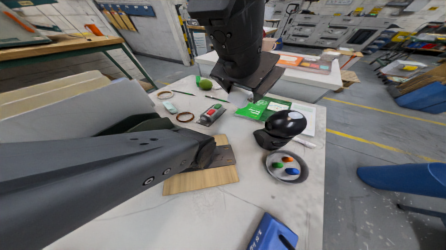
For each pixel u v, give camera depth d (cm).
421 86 158.9
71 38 92.3
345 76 179.5
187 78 56.5
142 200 20.8
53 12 97.2
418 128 136.8
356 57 192.7
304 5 424.1
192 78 56.7
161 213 19.6
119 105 17.2
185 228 18.3
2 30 63.3
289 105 40.6
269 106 39.9
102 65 140.0
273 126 20.0
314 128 33.0
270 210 20.3
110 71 149.5
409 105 161.1
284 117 18.6
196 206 20.4
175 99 43.6
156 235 17.7
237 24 8.1
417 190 66.7
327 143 117.7
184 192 21.9
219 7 6.6
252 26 8.7
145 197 21.1
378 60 274.0
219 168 24.0
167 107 37.2
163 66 254.7
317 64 45.8
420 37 206.0
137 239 17.3
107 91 14.4
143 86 151.4
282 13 367.0
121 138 7.0
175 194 21.6
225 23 7.6
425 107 156.6
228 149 26.3
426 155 110.7
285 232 16.0
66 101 11.8
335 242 67.3
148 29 221.6
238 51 10.8
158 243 17.1
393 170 76.1
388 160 105.9
